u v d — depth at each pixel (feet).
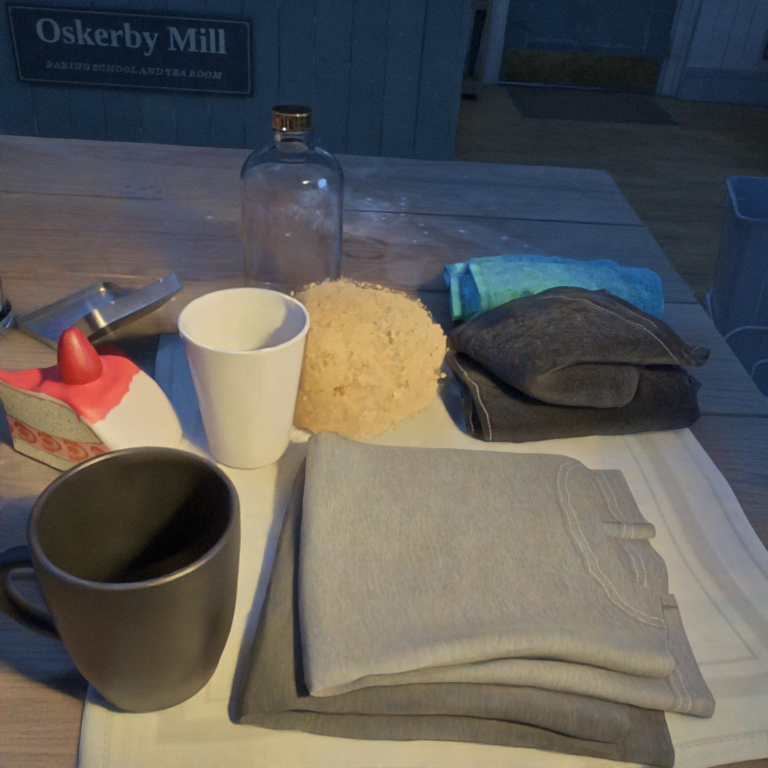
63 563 1.265
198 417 1.965
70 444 1.703
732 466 1.958
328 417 1.876
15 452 1.821
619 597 1.543
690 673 1.439
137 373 1.782
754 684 1.452
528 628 1.388
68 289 2.426
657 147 12.416
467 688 1.318
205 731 1.306
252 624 1.482
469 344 2.041
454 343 2.105
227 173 3.264
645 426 1.982
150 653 1.160
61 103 7.506
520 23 14.157
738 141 12.951
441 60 7.404
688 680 1.423
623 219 3.160
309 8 7.133
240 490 1.768
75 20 7.089
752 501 1.859
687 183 11.216
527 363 1.878
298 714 1.319
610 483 1.828
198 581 1.126
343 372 1.810
